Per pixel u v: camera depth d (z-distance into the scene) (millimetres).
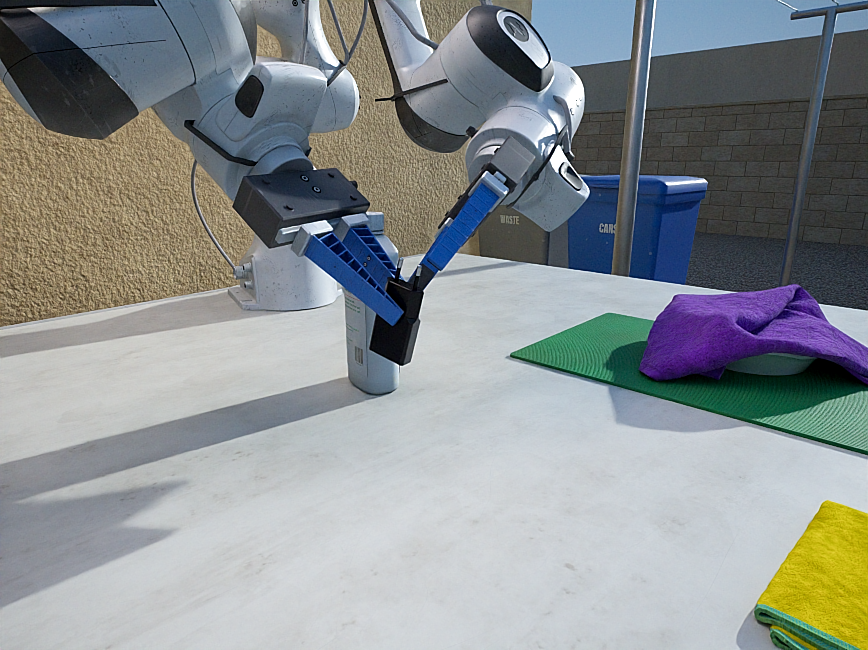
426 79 631
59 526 385
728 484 433
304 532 378
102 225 1091
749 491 424
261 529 381
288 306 925
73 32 375
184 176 1180
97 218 1082
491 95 605
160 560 352
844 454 476
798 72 9712
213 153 469
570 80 638
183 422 536
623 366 668
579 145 9580
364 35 1422
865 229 7097
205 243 1239
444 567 346
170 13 400
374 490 426
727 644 291
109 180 1084
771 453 478
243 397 592
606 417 545
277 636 296
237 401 582
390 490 426
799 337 630
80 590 328
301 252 453
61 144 1019
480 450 484
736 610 313
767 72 10025
